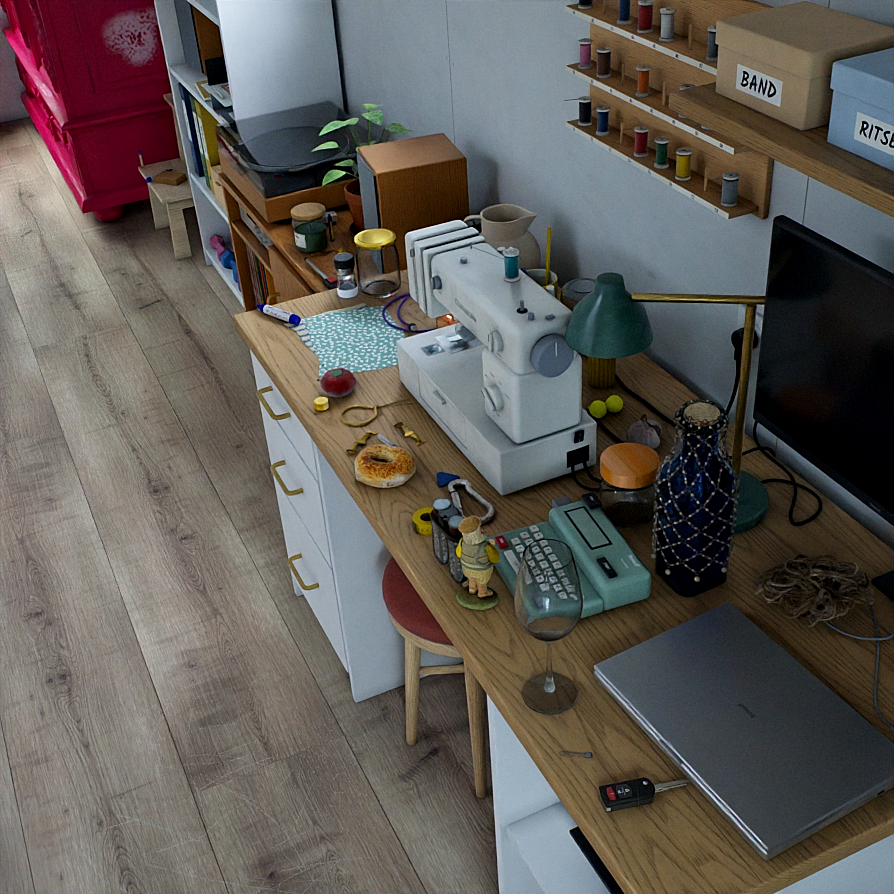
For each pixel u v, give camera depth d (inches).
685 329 80.88
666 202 78.38
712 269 75.76
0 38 221.71
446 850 85.58
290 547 104.38
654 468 65.95
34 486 127.06
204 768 93.40
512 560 64.35
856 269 54.02
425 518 69.73
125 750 95.50
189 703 99.28
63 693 101.26
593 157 85.46
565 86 86.15
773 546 65.85
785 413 62.38
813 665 58.29
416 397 80.43
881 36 52.26
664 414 77.42
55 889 85.14
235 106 126.40
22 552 117.75
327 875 84.54
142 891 84.50
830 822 50.38
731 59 56.18
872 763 51.93
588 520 65.59
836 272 55.34
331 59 128.27
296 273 108.78
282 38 124.85
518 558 64.69
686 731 54.13
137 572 113.94
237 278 154.53
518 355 66.07
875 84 47.97
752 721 54.35
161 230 181.12
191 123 155.51
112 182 180.59
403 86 115.18
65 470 129.16
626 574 61.71
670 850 50.15
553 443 70.46
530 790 67.38
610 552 63.25
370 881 83.89
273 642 104.66
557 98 87.77
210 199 154.05
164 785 92.28
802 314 58.60
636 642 60.43
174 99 155.70
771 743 53.22
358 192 111.23
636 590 61.94
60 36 166.99
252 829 88.27
